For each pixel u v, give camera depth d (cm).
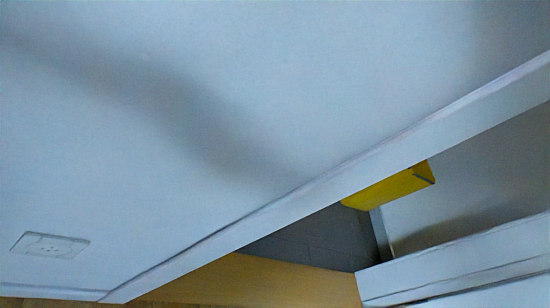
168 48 25.7
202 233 56.2
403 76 30.6
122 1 22.3
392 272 143.9
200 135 34.7
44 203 43.0
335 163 41.9
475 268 122.6
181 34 24.8
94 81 27.6
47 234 50.2
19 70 26.0
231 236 54.5
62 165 36.6
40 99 28.6
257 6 23.5
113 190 42.0
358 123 35.7
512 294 110.3
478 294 116.8
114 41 24.7
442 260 131.4
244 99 31.0
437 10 25.3
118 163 37.4
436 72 30.6
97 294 76.9
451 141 37.6
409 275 138.4
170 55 26.2
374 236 185.3
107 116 31.1
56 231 50.0
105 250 58.1
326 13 24.5
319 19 24.9
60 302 76.3
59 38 24.1
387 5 24.5
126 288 73.4
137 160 37.3
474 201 157.0
